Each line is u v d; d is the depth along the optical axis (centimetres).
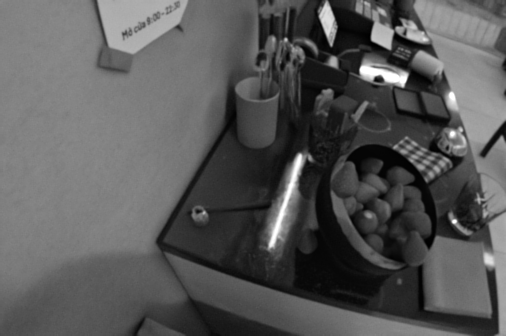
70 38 18.8
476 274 36.1
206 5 37.4
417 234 26.9
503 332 99.5
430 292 34.4
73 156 22.9
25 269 19.5
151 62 30.0
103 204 28.6
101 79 23.6
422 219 30.1
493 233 137.4
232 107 61.1
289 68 45.2
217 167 51.8
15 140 16.7
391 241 35.0
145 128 32.8
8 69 14.6
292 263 39.9
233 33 49.9
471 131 199.0
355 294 36.5
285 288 38.0
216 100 51.5
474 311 32.3
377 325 39.7
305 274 38.7
